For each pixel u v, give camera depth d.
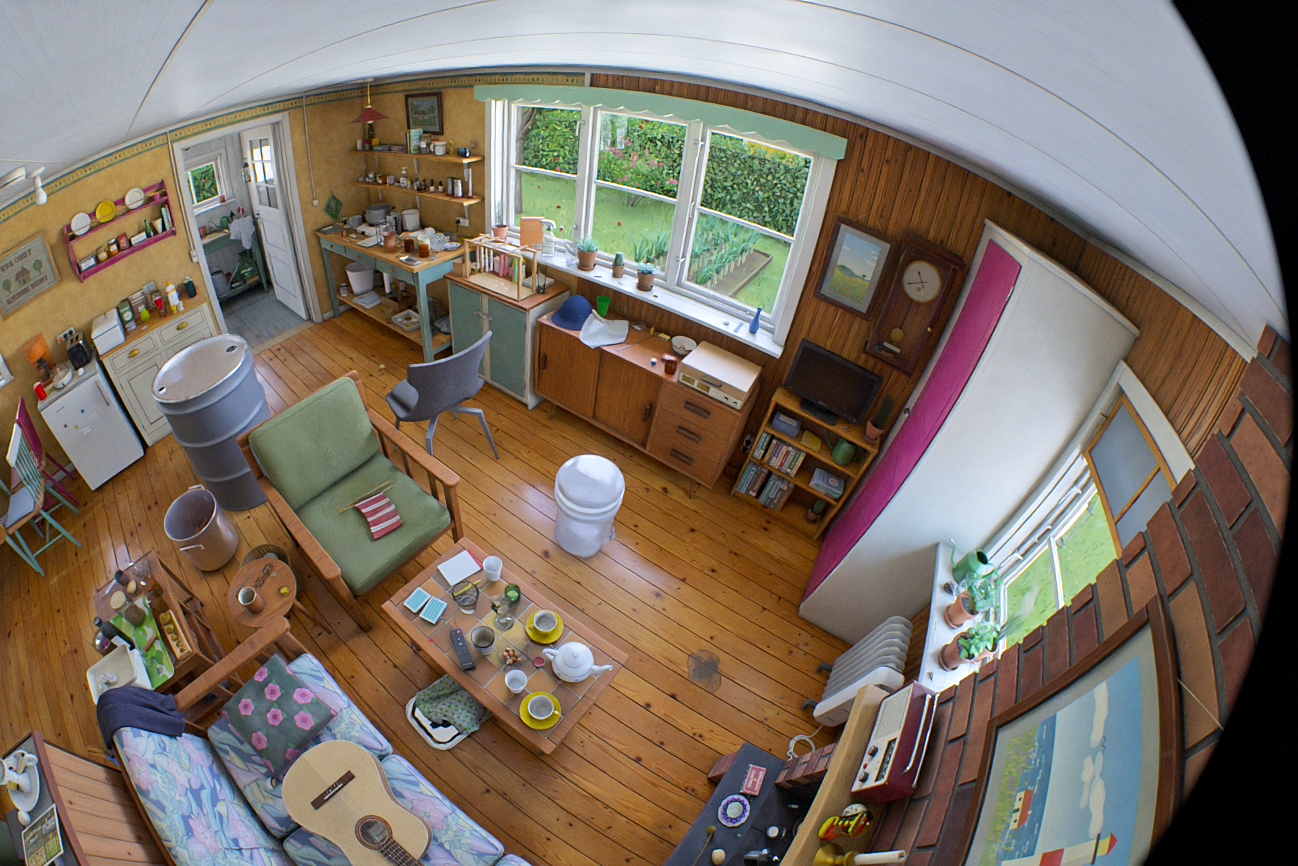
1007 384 0.915
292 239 3.755
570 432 2.989
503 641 1.477
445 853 0.898
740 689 1.701
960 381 1.094
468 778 1.398
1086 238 0.792
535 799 1.345
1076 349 0.686
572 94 2.026
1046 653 0.368
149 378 2.454
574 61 1.639
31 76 0.144
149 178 2.097
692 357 2.169
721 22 0.467
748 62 0.813
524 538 2.348
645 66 1.521
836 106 1.237
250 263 4.311
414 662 1.780
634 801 1.336
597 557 2.273
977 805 0.285
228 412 1.978
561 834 1.229
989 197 1.080
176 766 0.754
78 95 0.304
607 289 2.684
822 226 1.690
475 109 2.564
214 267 4.171
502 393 3.270
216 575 1.953
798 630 1.909
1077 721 0.200
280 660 1.271
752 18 0.399
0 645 1.083
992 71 0.198
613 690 1.729
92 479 2.126
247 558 1.870
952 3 0.130
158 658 1.100
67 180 1.550
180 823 0.558
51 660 1.219
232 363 2.030
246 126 2.510
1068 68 0.094
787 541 2.343
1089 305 0.606
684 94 1.757
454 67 2.154
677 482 2.686
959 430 1.098
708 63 1.026
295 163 3.034
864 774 0.567
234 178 3.854
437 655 1.415
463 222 3.150
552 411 3.017
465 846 0.924
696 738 1.538
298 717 1.100
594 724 1.607
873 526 1.488
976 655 0.799
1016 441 0.944
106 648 0.991
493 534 2.357
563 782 1.406
